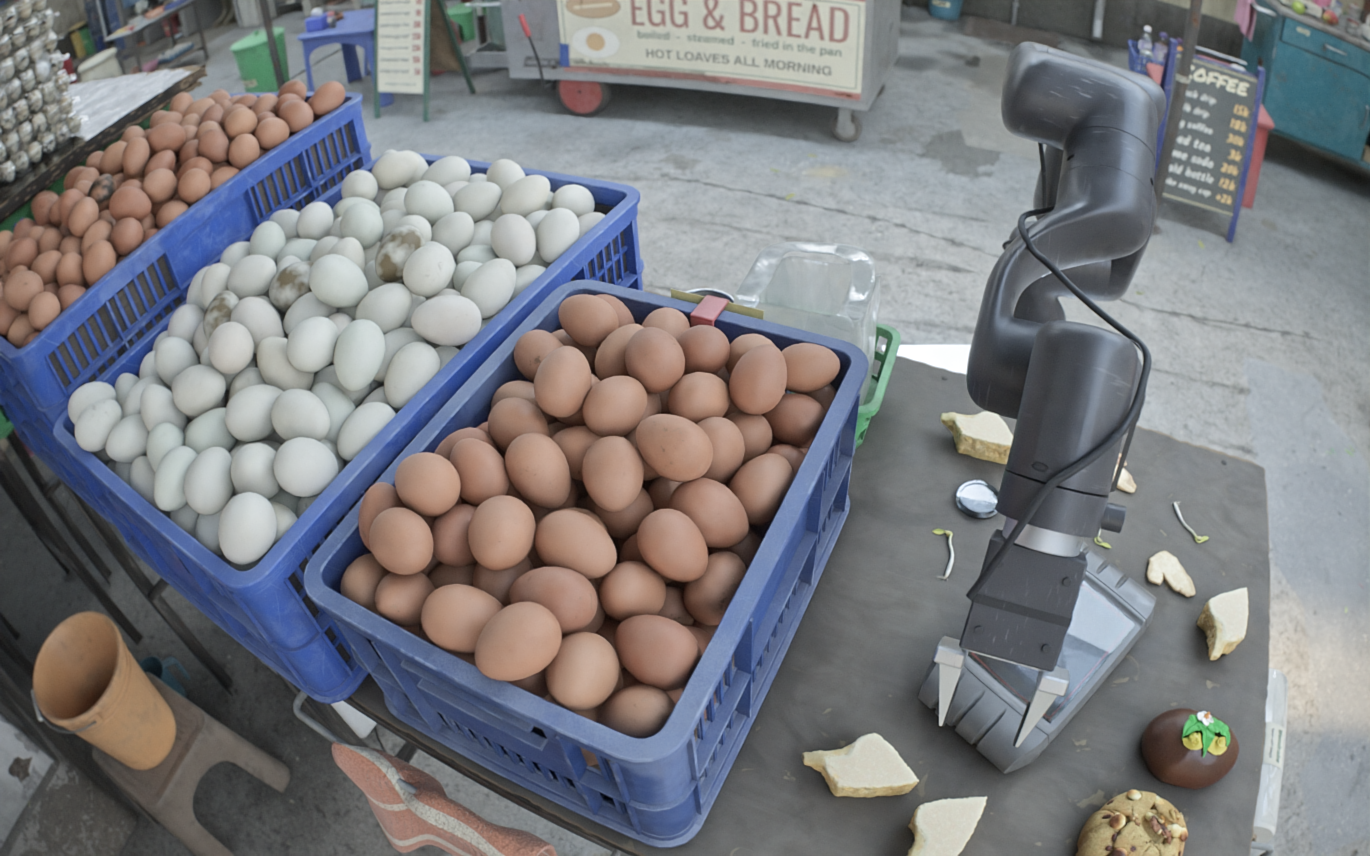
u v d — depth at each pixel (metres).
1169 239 2.680
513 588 0.499
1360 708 1.290
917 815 0.544
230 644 1.541
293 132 0.923
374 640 0.508
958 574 0.742
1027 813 0.564
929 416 0.898
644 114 3.442
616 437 0.570
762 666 0.655
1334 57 2.705
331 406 0.644
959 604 0.718
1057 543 0.490
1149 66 2.993
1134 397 0.485
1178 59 2.441
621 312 0.727
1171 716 0.576
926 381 0.940
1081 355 0.474
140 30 4.564
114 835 1.112
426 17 3.289
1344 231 2.847
